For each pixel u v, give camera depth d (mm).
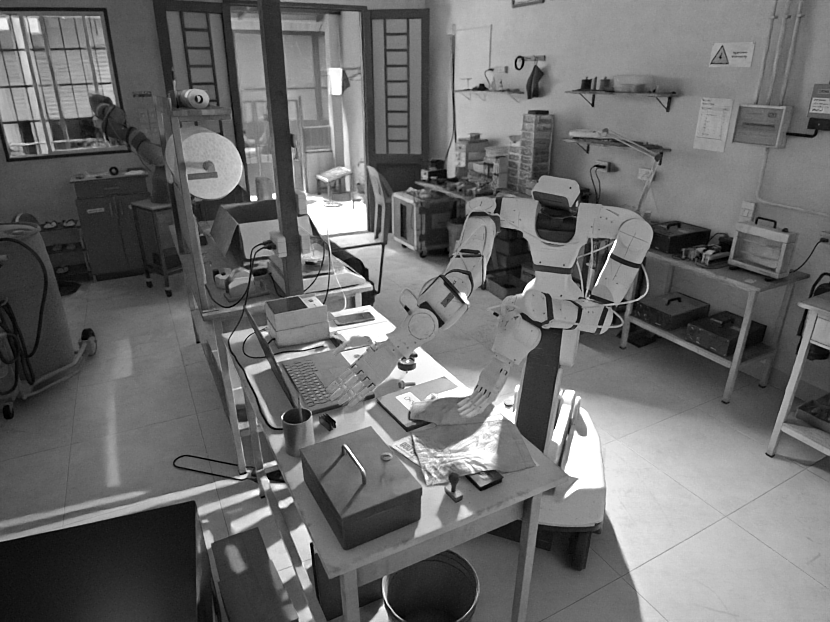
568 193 1534
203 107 1843
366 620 1729
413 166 5843
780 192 2829
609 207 1577
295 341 1887
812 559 1921
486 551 1993
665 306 3257
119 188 4512
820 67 2532
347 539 1050
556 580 1870
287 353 1844
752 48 2800
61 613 1220
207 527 2096
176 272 4361
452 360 3375
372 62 5464
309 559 1959
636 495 2258
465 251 1533
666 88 3318
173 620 1214
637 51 3449
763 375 3027
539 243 1668
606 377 3174
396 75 5500
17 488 2277
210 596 1539
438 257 5343
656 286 3685
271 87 1777
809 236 2739
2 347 2698
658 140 3447
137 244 4736
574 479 1809
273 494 2060
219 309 2073
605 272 1585
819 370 2815
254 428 2114
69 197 4712
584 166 4067
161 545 1419
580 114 3998
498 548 2006
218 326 2096
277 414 1505
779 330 2898
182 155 1829
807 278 2788
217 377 2704
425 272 4925
